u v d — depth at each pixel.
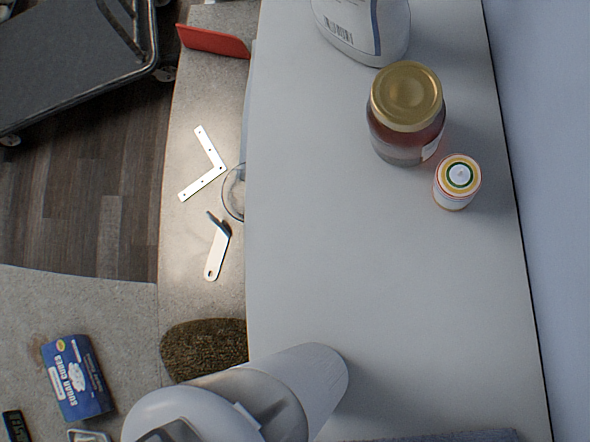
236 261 0.779
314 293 0.362
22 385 0.521
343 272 0.376
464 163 0.380
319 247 0.383
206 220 0.805
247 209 0.387
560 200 0.321
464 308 0.376
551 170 0.338
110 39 1.592
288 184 0.405
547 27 0.334
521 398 0.341
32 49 1.495
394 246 0.394
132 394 0.599
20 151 1.529
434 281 0.384
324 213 0.398
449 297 0.379
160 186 1.626
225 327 0.647
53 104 1.409
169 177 0.829
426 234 0.404
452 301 0.377
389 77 0.367
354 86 0.464
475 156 0.447
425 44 0.500
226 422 0.109
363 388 0.328
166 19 1.999
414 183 0.425
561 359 0.317
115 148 1.656
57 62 1.495
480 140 0.456
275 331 0.339
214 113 0.914
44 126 1.617
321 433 0.302
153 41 1.625
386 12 0.400
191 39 0.935
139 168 1.641
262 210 0.389
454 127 0.458
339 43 0.461
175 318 0.698
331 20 0.429
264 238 0.377
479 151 0.450
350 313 0.359
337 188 0.411
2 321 0.573
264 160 0.412
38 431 0.481
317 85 0.458
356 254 0.385
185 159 0.854
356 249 0.387
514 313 0.379
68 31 1.571
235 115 0.920
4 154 1.497
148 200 1.587
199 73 0.952
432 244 0.400
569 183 0.304
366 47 0.438
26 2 1.898
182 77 0.940
